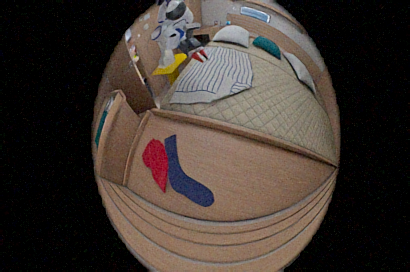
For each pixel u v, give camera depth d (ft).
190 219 0.856
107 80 0.976
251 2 1.523
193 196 0.964
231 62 1.809
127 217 0.277
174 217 0.790
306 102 1.515
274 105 1.398
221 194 0.987
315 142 1.122
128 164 0.993
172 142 1.203
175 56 2.504
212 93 1.432
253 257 0.240
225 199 0.966
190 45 0.938
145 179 1.016
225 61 1.823
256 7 1.731
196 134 1.247
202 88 1.482
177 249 0.283
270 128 1.230
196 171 1.081
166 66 2.242
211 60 1.821
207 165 1.106
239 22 3.113
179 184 1.016
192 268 0.174
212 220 0.879
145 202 0.848
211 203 0.945
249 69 1.717
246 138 1.217
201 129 1.271
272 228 0.481
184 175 1.056
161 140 1.225
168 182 1.026
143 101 2.765
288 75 1.876
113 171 0.651
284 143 1.065
